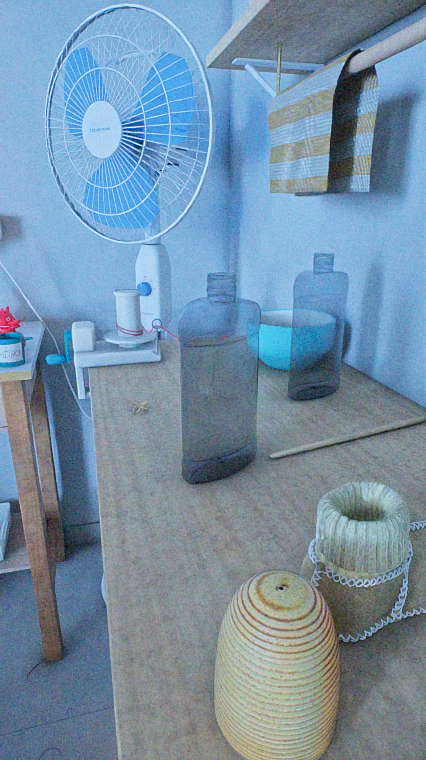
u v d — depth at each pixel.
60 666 1.135
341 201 0.766
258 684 0.207
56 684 1.092
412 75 0.584
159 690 0.255
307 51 0.716
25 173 1.172
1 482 1.416
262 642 0.206
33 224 1.214
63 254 1.255
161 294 1.086
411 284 0.621
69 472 1.463
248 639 0.210
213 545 0.364
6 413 0.922
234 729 0.221
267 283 1.105
